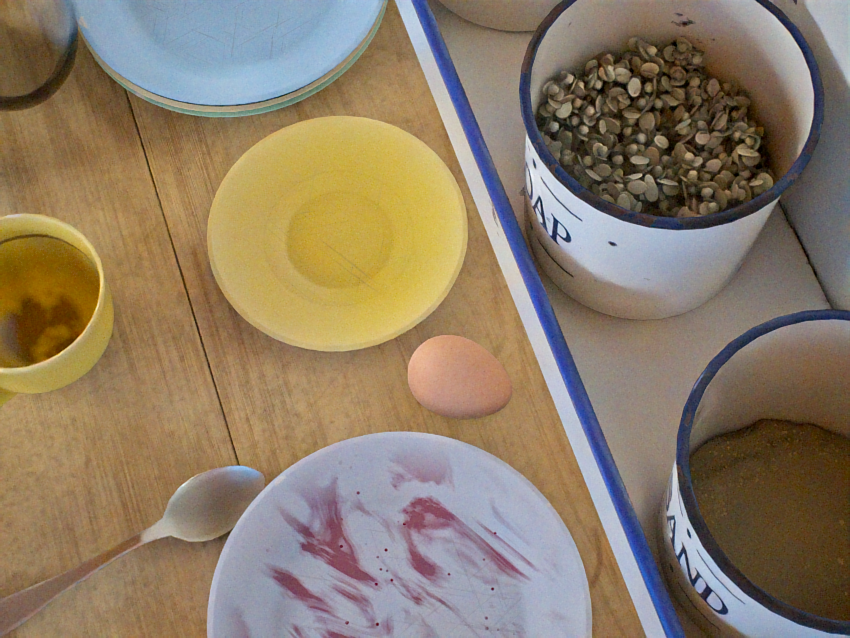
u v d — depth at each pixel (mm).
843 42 424
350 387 797
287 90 832
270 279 811
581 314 492
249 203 825
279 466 780
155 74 840
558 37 449
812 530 452
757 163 451
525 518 745
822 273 492
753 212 413
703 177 453
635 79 464
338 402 794
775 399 452
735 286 496
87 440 787
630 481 470
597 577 755
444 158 851
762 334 398
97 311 750
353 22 851
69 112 866
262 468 780
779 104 457
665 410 479
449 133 519
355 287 813
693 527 379
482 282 820
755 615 393
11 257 802
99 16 856
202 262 827
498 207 468
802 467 459
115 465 782
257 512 744
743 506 455
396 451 757
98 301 752
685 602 442
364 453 757
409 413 791
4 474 781
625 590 752
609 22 462
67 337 803
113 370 803
